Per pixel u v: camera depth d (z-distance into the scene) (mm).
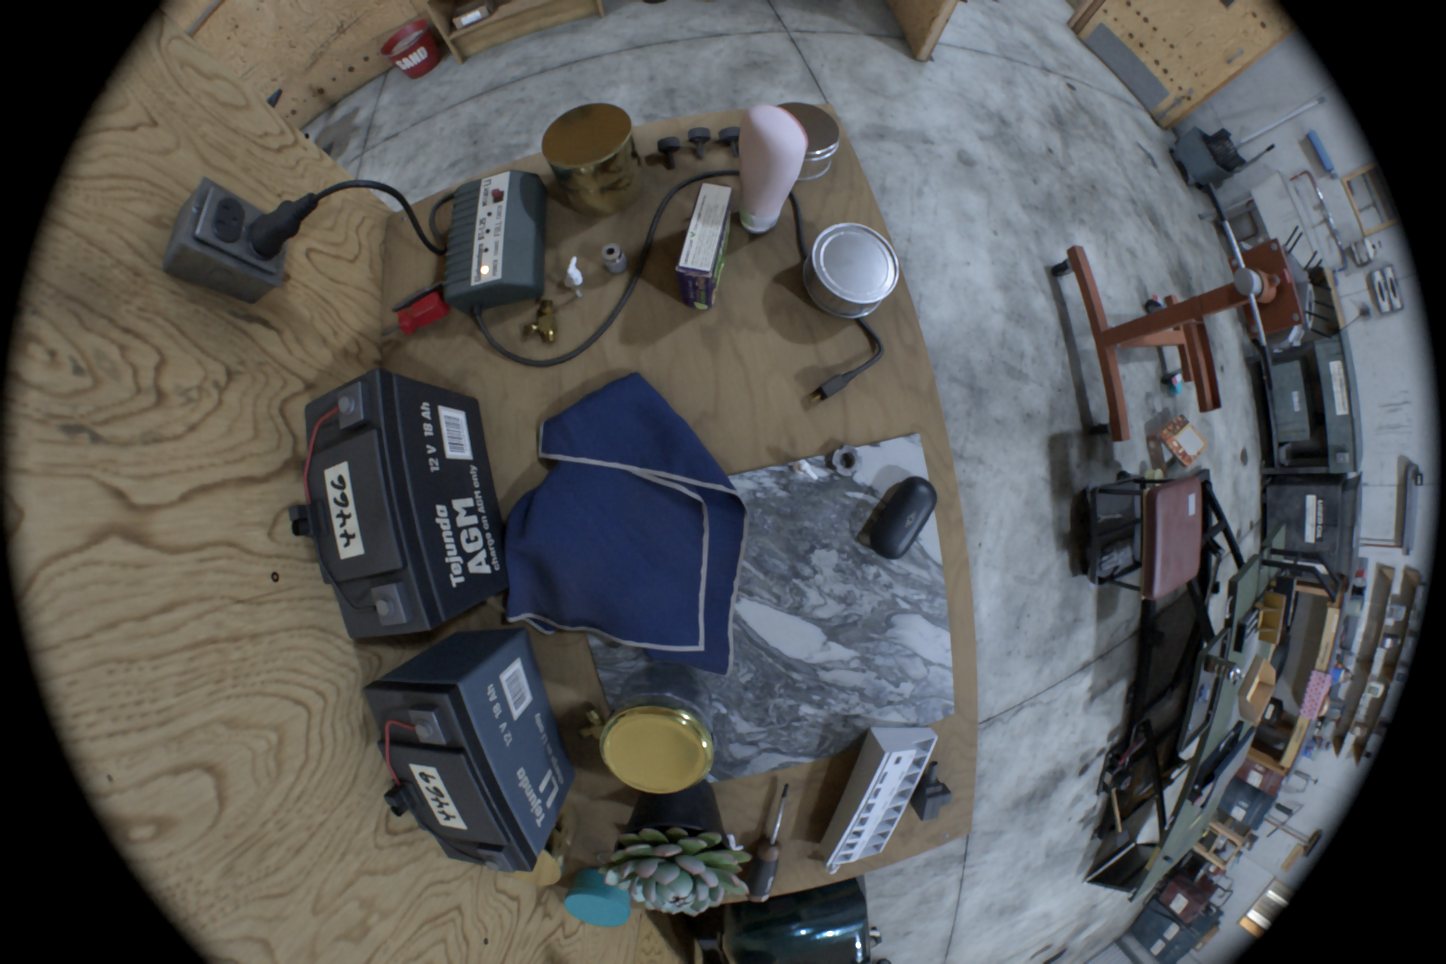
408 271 376
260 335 204
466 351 374
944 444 377
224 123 105
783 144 245
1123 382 1308
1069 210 1331
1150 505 907
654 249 379
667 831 265
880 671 367
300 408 251
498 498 370
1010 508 1283
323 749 181
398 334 373
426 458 269
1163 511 876
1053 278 1316
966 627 372
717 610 365
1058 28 1409
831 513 371
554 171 310
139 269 72
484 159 1299
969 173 1325
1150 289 1330
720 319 378
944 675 367
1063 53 1392
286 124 180
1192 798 674
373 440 216
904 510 347
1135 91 1361
